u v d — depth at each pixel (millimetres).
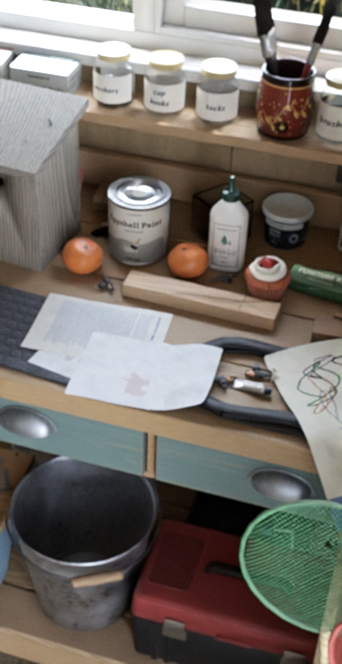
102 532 2104
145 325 1605
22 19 1874
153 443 1548
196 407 1461
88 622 1957
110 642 1966
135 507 2015
